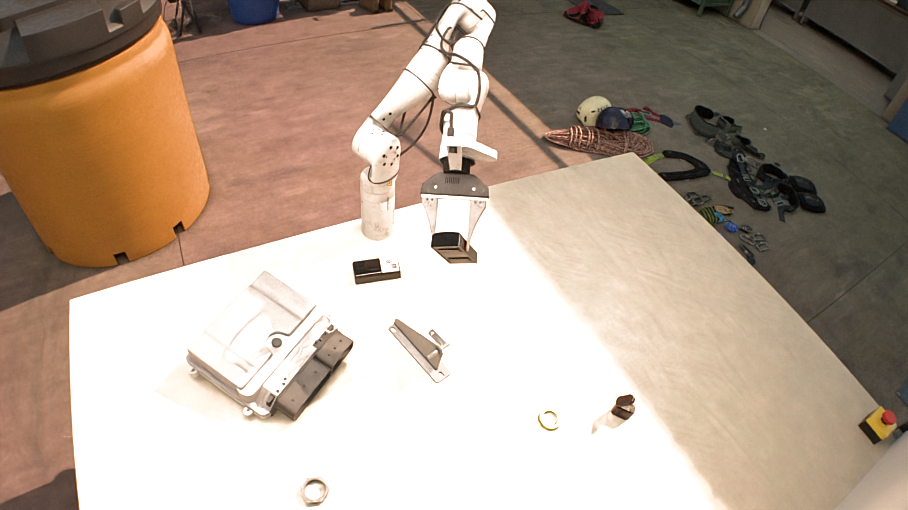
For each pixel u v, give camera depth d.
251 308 1.087
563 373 1.173
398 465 0.987
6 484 1.496
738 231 2.899
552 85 3.828
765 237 2.878
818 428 1.124
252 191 2.667
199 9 4.271
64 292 2.090
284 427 1.011
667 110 3.805
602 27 4.844
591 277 1.388
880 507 0.756
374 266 1.288
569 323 1.273
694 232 1.570
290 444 0.989
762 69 4.789
